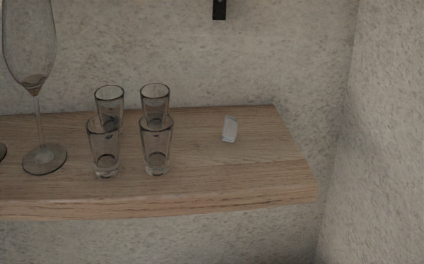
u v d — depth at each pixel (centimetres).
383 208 58.2
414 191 49.6
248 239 81.2
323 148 75.3
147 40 61.0
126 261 78.2
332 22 65.0
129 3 58.2
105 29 59.1
